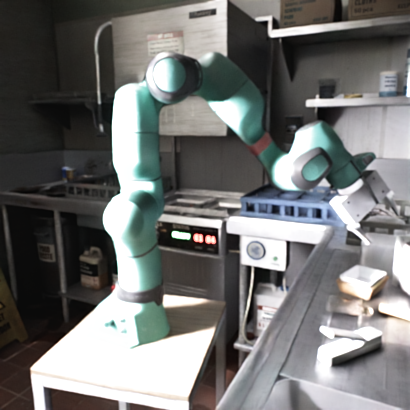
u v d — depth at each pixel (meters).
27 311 2.739
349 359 0.752
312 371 0.717
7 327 2.282
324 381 0.689
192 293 2.032
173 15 1.760
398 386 0.674
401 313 0.896
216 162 2.506
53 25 3.001
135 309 0.940
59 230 2.448
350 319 0.903
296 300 0.988
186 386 0.799
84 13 2.852
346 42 2.100
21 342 2.351
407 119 2.038
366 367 0.727
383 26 1.780
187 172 2.619
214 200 2.552
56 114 2.979
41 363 0.881
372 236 1.216
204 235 1.918
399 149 2.081
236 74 0.855
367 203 0.973
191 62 0.807
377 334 0.780
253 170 2.401
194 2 2.445
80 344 0.956
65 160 3.180
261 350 0.759
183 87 0.800
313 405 0.686
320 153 0.903
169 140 2.726
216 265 1.933
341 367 0.728
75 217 2.667
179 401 0.780
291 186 0.942
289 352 0.777
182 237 1.979
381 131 2.102
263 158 1.012
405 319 0.900
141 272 0.928
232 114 0.875
